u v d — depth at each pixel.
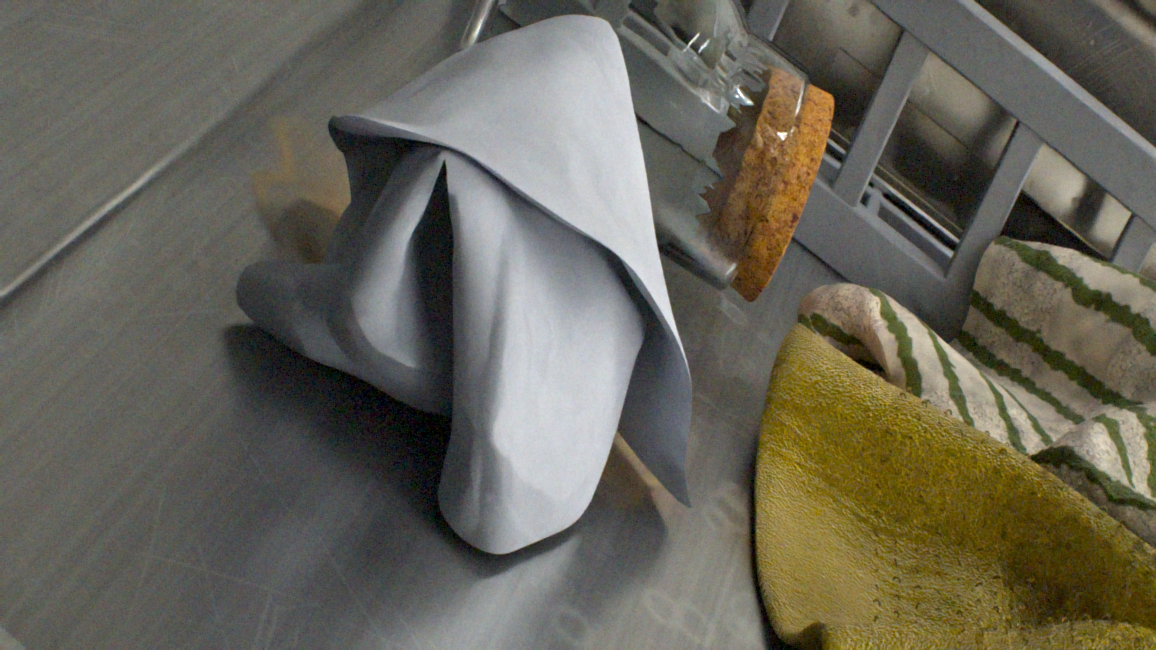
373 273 0.509
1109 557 0.609
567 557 0.548
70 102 0.548
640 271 0.525
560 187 0.514
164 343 0.519
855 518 0.635
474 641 0.499
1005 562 0.628
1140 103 0.816
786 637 0.564
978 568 0.627
